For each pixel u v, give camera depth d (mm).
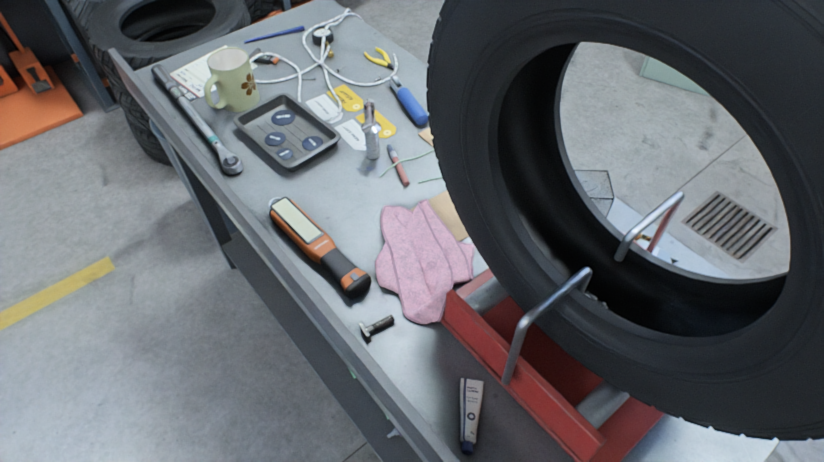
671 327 828
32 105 2716
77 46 2476
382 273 1007
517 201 934
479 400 867
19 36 2794
